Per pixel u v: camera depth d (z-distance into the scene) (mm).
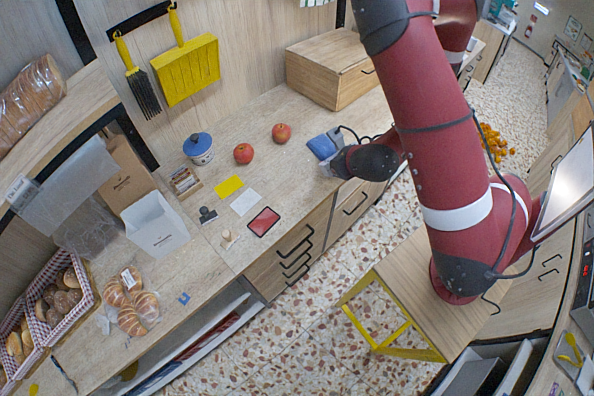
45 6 243
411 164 287
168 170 830
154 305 558
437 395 912
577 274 532
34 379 375
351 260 1560
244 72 877
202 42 606
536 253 959
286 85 1051
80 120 301
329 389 1149
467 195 248
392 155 540
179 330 845
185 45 595
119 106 348
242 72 871
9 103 240
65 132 291
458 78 1366
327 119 931
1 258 430
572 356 364
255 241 694
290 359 1255
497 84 2723
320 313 1396
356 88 924
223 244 673
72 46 376
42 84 290
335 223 1141
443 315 572
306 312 1402
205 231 711
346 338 1309
